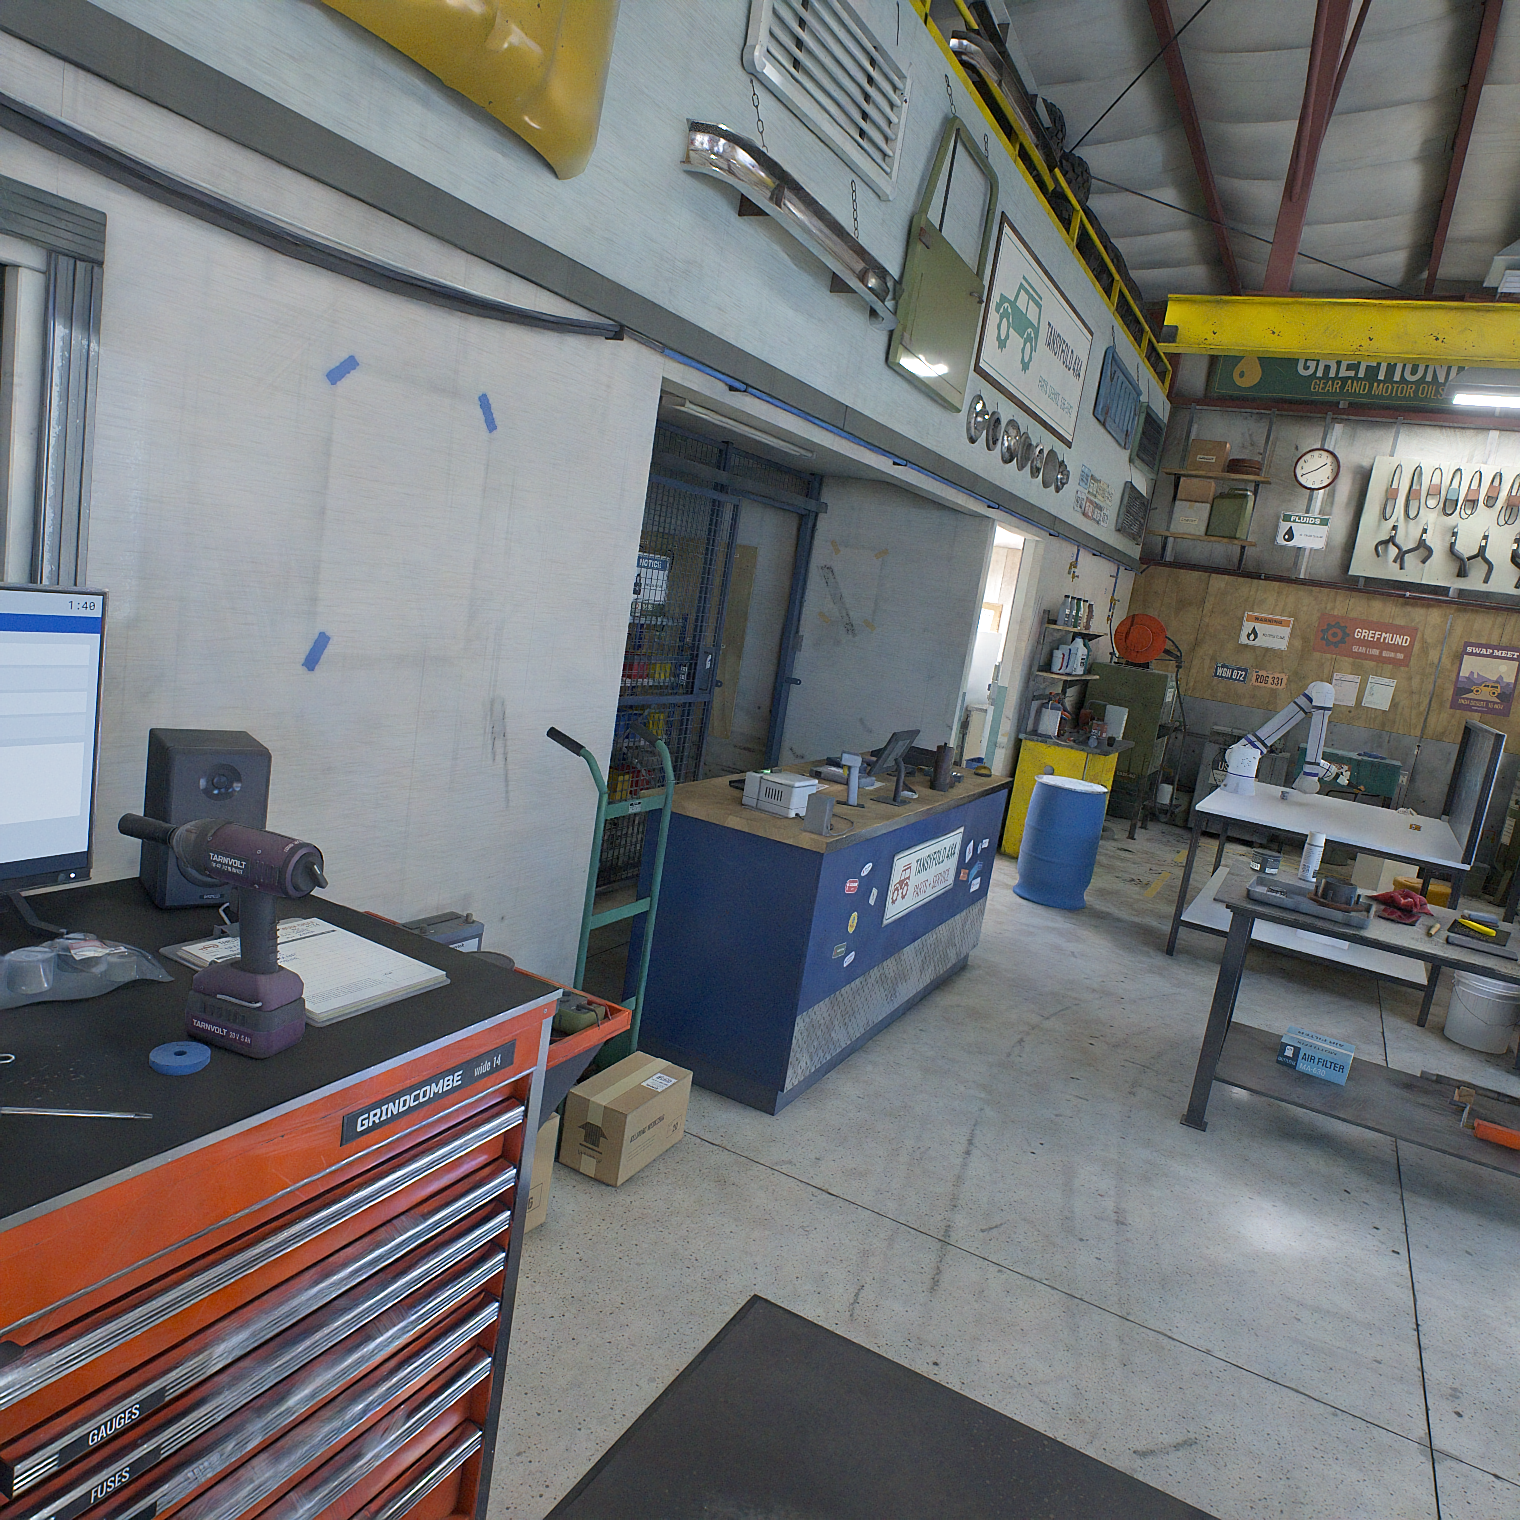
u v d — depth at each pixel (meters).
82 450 1.895
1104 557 9.199
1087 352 7.523
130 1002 1.396
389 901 2.795
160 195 1.906
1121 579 10.385
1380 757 9.700
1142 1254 3.156
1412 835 6.215
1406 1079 4.282
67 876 1.613
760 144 3.535
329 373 2.313
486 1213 1.655
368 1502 1.581
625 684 5.390
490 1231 1.641
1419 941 3.728
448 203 2.463
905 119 4.260
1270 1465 2.412
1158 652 9.472
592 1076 3.550
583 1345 2.446
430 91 2.380
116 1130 1.119
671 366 3.374
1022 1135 3.766
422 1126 1.436
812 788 3.730
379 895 2.759
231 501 2.178
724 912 3.632
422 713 2.758
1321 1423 2.571
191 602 2.148
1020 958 5.717
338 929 1.707
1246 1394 2.630
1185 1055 4.733
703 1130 3.462
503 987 1.625
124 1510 1.167
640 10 2.908
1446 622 9.770
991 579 11.611
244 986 1.301
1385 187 7.778
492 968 1.690
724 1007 3.657
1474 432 9.730
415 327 2.485
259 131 2.043
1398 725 9.995
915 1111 3.818
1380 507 9.909
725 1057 3.669
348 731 2.561
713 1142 3.399
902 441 5.011
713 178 3.350
